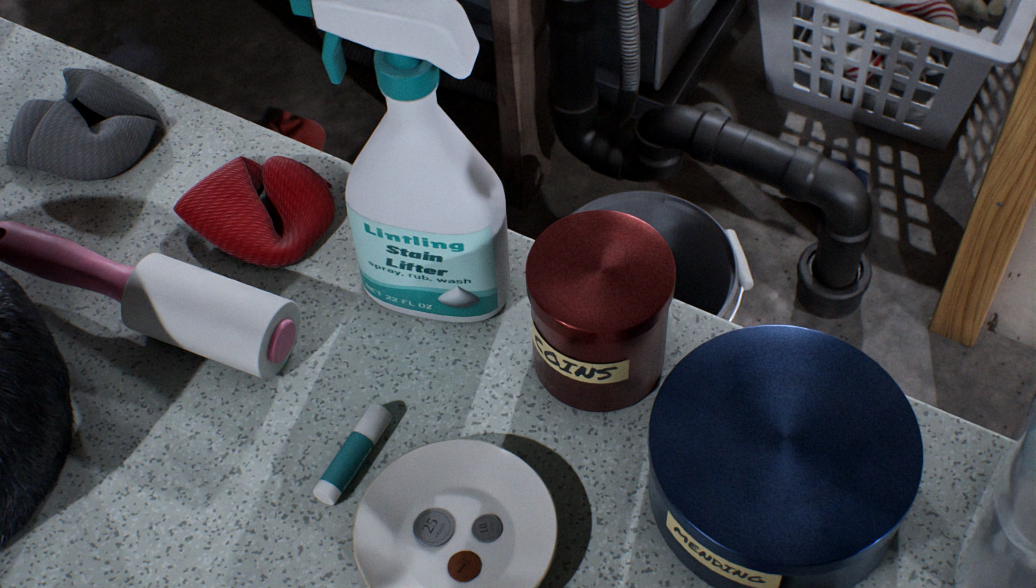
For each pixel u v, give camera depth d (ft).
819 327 6.575
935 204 6.958
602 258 2.805
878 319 6.592
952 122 6.917
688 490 2.643
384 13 2.448
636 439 2.939
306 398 3.016
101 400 3.027
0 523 2.760
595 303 2.746
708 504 2.626
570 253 2.814
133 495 2.898
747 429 2.712
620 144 6.509
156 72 7.592
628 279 2.775
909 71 7.052
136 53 7.669
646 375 2.920
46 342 2.794
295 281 3.187
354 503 2.874
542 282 2.777
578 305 2.744
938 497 2.848
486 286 2.997
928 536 2.802
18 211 3.321
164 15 7.831
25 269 3.119
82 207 3.322
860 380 2.766
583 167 7.148
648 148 6.288
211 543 2.834
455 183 2.761
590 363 2.817
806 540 2.581
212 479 2.914
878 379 2.766
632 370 2.863
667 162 6.371
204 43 7.704
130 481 2.916
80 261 3.090
